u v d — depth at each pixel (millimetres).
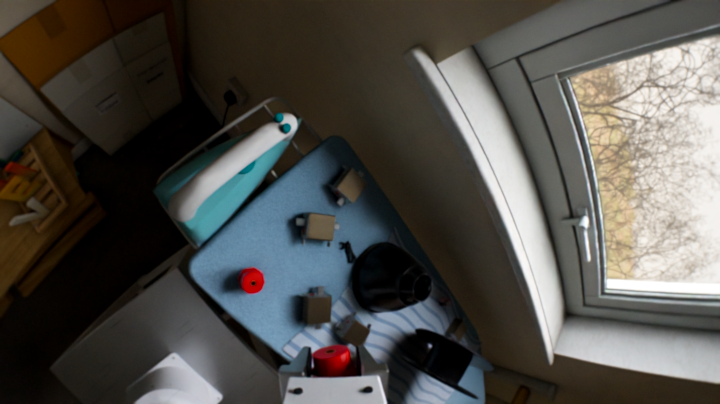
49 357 586
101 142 750
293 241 432
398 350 538
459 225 541
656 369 324
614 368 432
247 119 918
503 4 216
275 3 424
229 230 377
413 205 607
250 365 399
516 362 824
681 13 128
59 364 214
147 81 739
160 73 766
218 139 1148
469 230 528
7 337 466
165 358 319
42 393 511
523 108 412
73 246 740
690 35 136
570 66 307
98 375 252
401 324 546
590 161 387
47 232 468
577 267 536
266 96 706
